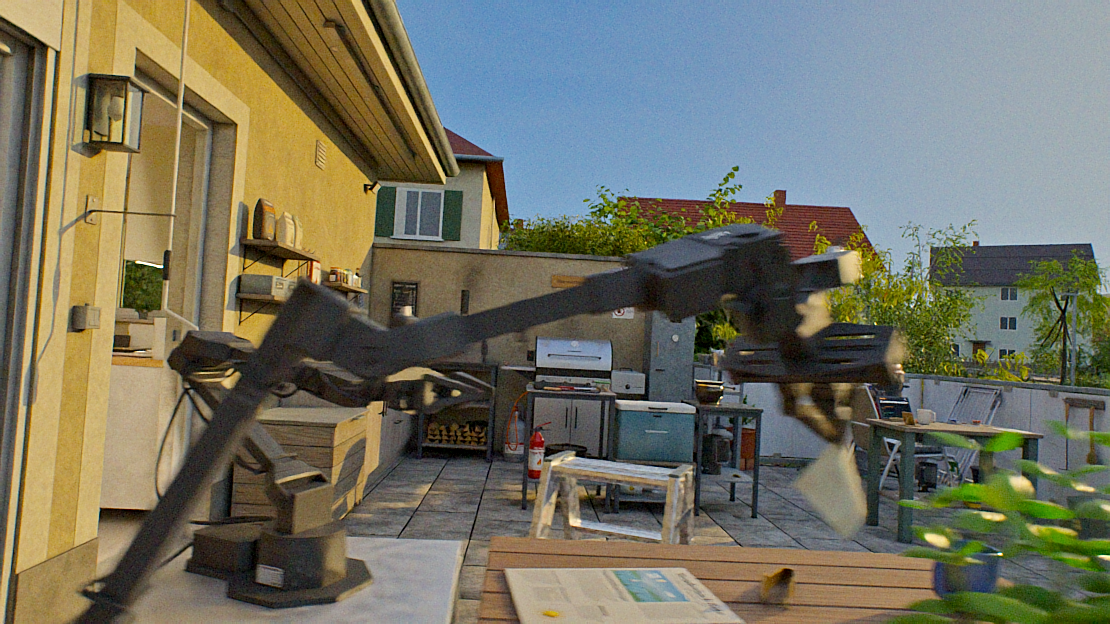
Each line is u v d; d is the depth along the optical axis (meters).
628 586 1.061
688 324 6.467
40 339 2.243
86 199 2.434
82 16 2.366
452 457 6.404
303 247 4.796
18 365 2.222
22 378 2.194
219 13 3.353
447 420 6.875
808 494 0.602
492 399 6.254
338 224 5.637
